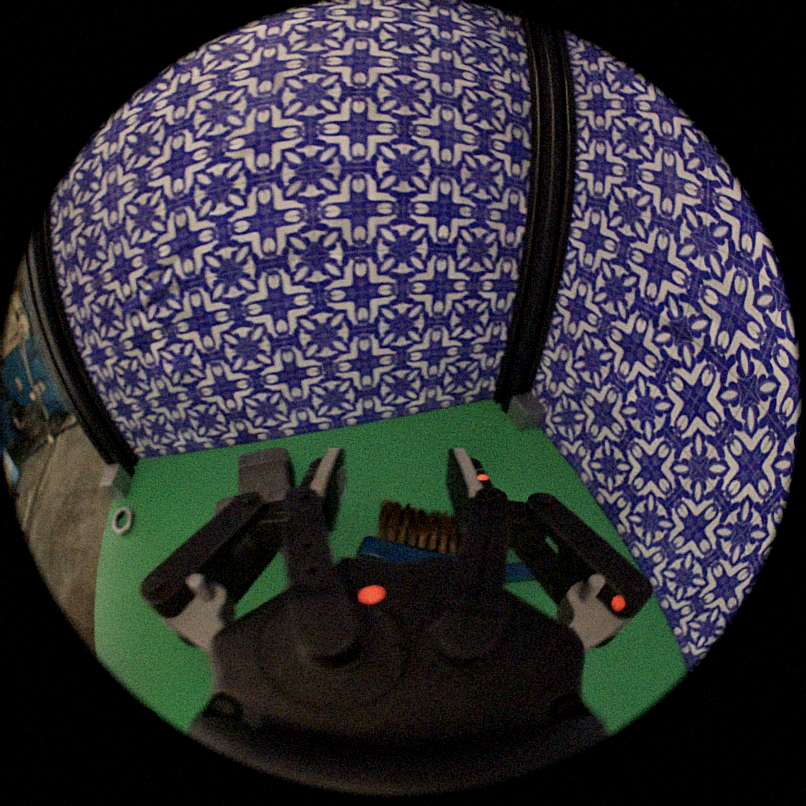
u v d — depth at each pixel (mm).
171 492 278
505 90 160
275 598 52
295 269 249
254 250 224
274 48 84
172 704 67
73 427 1430
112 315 192
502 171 231
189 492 284
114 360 220
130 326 210
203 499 280
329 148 183
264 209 203
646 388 205
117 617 119
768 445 65
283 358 303
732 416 108
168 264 196
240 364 289
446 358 368
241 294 245
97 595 125
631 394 225
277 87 123
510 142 207
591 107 128
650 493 201
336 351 318
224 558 64
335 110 158
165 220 168
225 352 275
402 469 335
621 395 239
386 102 162
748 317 79
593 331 264
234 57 75
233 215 195
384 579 61
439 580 60
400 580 60
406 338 333
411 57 126
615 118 113
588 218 220
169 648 124
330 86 138
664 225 135
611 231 198
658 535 182
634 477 225
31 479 784
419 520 254
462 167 222
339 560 67
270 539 86
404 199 234
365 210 232
